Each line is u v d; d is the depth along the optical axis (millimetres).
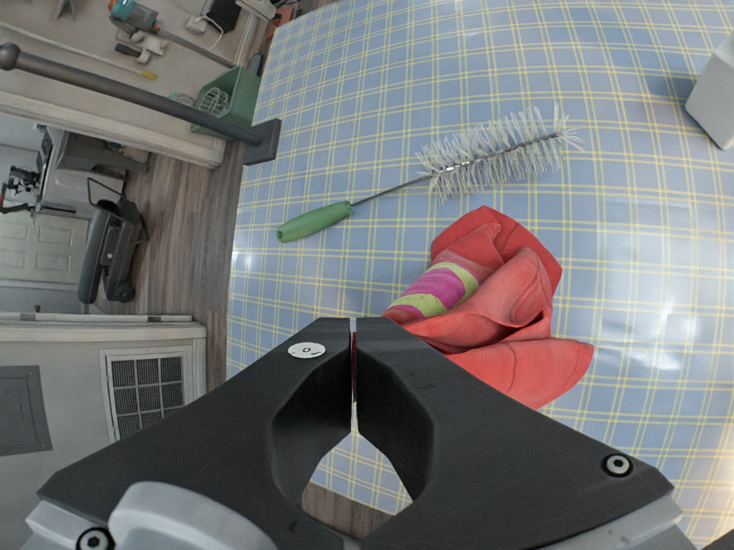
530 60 278
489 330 173
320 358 75
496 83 298
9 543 654
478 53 308
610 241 240
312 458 70
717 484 149
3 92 722
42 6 747
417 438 59
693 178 193
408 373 68
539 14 268
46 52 846
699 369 183
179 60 1504
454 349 159
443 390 61
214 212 1860
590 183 250
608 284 240
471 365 133
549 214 271
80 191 2437
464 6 315
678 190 203
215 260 1817
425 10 343
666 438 191
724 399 163
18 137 2267
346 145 388
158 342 1584
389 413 73
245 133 425
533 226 278
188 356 1740
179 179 2155
